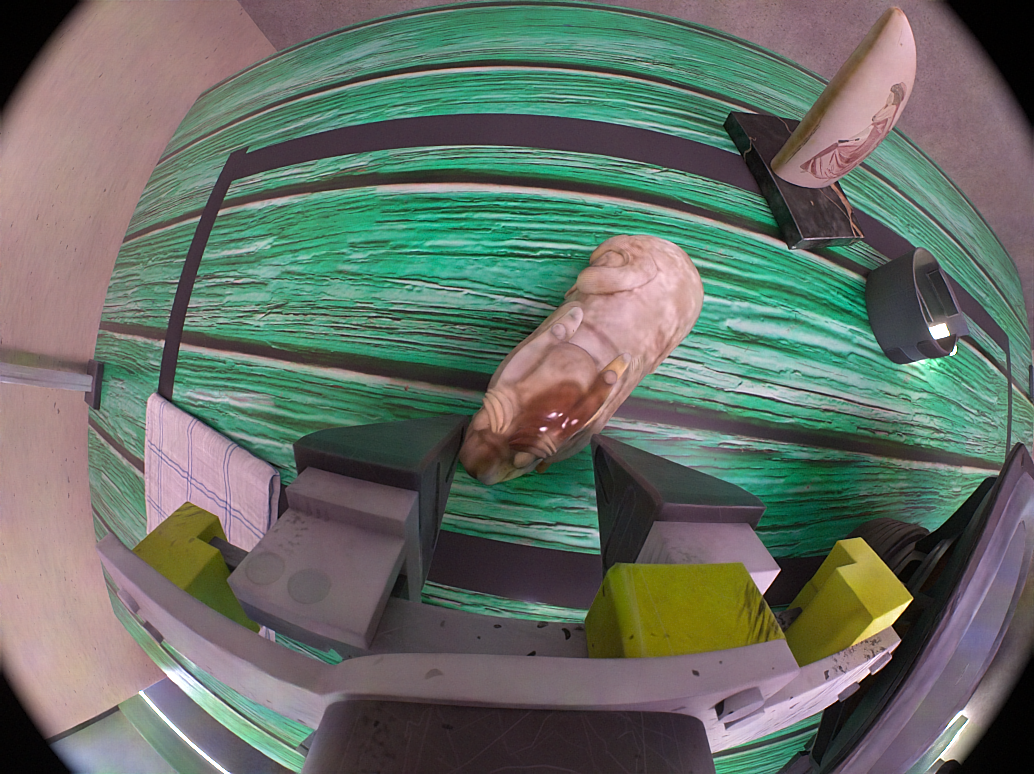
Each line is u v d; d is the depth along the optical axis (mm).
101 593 220
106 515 219
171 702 1031
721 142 174
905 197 151
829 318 160
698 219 173
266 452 190
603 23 192
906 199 151
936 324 127
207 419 198
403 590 52
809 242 152
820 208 147
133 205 260
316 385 189
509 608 168
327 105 211
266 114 222
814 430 157
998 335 118
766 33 236
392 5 320
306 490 51
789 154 131
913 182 149
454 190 189
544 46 194
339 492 53
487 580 171
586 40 192
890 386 150
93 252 214
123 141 185
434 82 200
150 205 242
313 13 301
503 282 181
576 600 165
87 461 246
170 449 192
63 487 190
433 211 189
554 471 172
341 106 209
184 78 225
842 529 149
